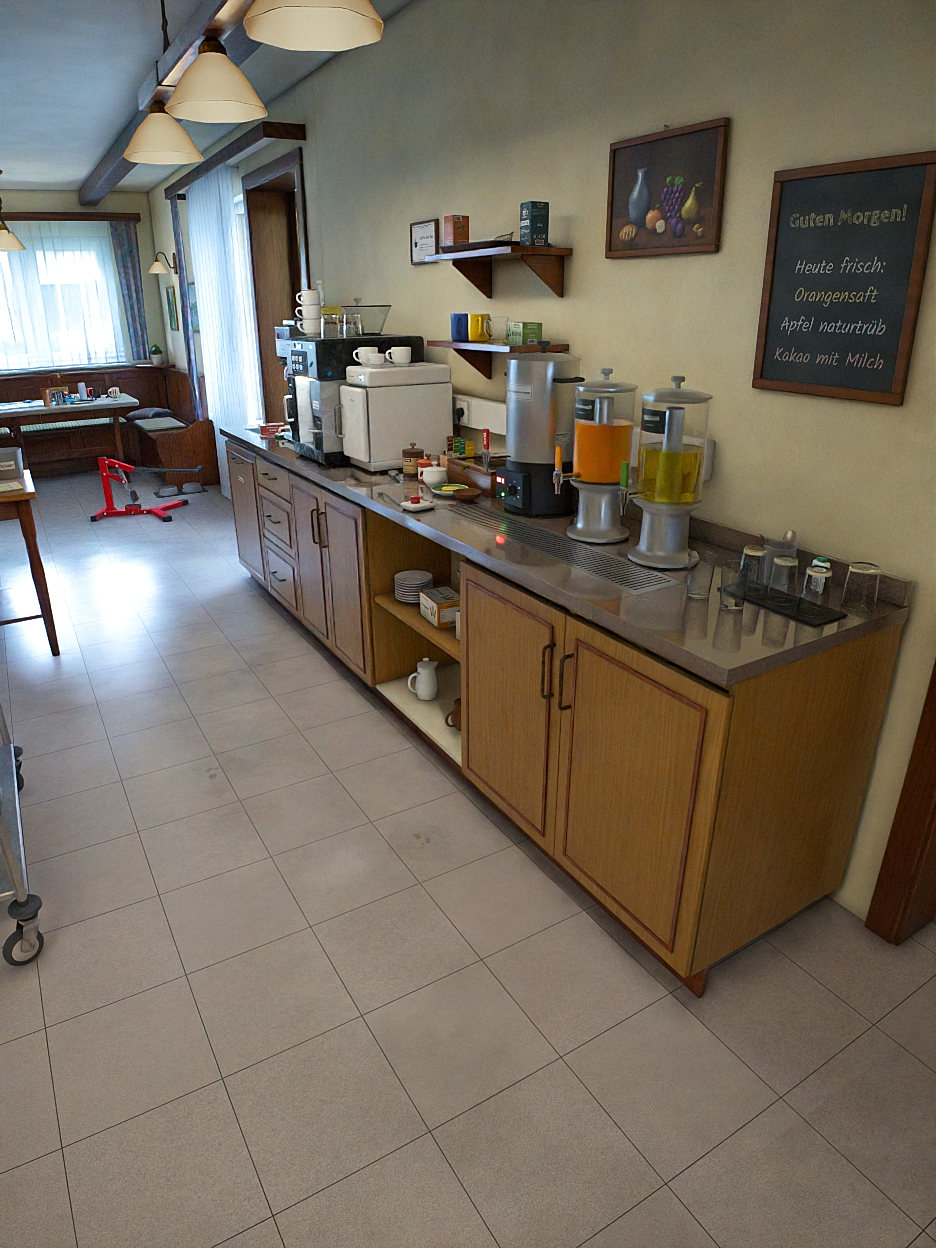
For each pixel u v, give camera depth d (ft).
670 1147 4.784
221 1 6.263
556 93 7.743
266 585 13.544
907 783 5.908
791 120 5.640
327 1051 5.481
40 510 20.578
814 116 5.476
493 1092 5.176
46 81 12.329
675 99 6.505
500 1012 5.797
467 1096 5.150
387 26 10.235
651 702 5.343
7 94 12.909
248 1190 4.543
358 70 11.179
